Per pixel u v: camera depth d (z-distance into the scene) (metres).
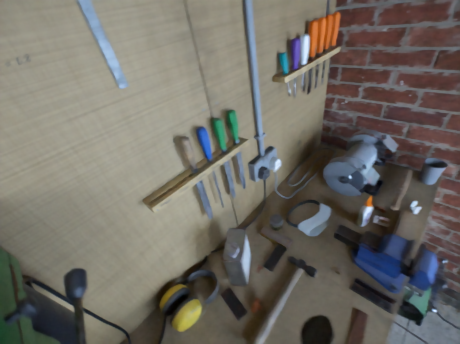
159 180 0.558
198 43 0.505
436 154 0.949
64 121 0.373
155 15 0.419
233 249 0.636
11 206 0.361
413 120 0.937
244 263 0.678
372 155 0.927
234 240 0.690
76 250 0.464
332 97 1.124
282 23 0.695
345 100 1.087
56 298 0.469
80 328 0.258
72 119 0.380
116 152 0.455
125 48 0.402
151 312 0.715
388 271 0.662
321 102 1.127
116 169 0.467
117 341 0.647
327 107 1.171
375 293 0.654
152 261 0.639
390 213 0.872
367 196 0.956
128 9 0.385
